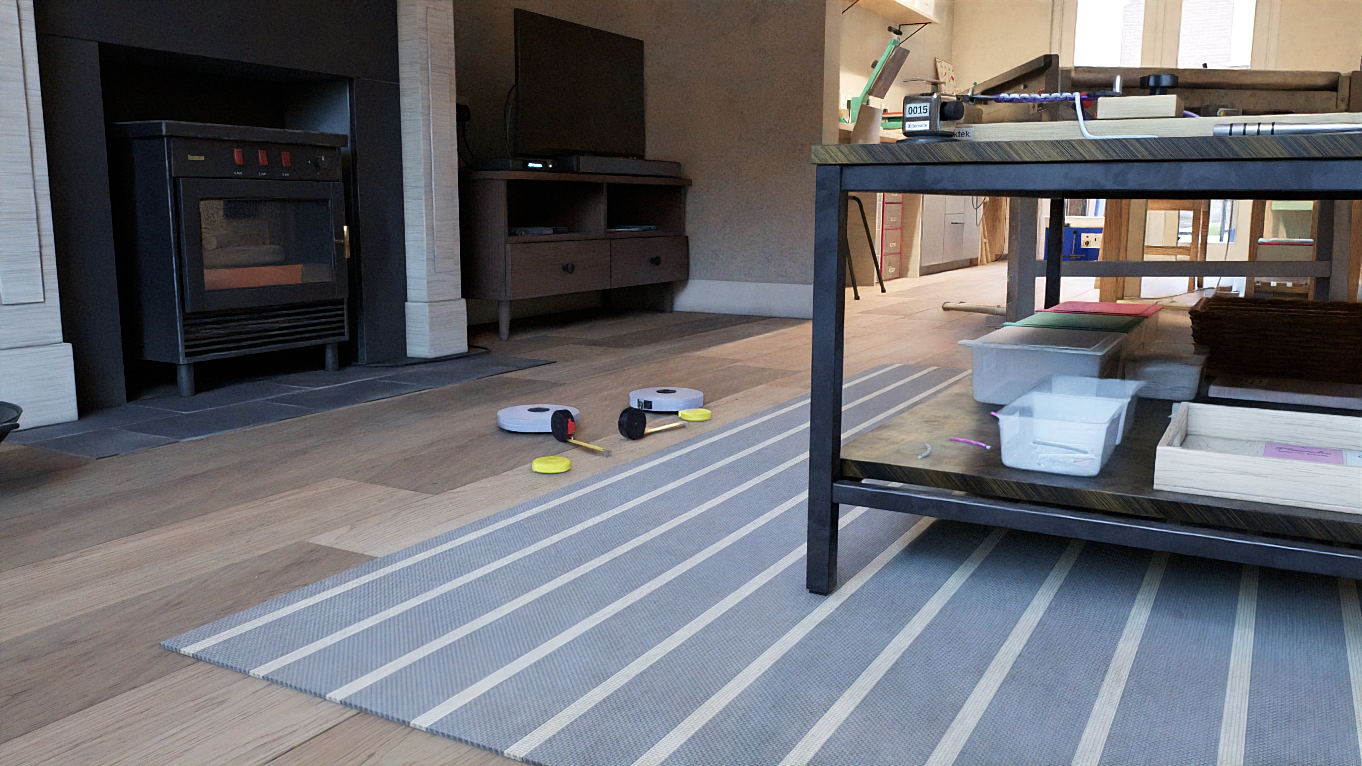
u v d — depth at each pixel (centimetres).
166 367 240.3
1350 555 85.2
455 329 276.6
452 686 87.5
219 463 163.0
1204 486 95.5
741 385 235.8
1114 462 107.8
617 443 178.2
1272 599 108.0
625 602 106.1
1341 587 111.6
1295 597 108.6
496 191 299.0
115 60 222.3
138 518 134.5
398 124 263.3
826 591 107.8
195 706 84.6
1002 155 93.3
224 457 166.8
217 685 88.3
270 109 258.8
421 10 257.9
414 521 134.0
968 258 675.3
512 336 319.6
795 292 373.6
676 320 366.2
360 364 256.1
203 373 244.5
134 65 227.8
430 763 76.3
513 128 360.0
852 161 99.9
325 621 100.9
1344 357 153.9
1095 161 90.3
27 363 182.4
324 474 156.8
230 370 249.1
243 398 214.2
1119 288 455.6
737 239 383.3
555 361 268.0
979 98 108.3
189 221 208.5
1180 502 93.9
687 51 382.6
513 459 166.6
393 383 233.4
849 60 621.3
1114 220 432.2
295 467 160.8
